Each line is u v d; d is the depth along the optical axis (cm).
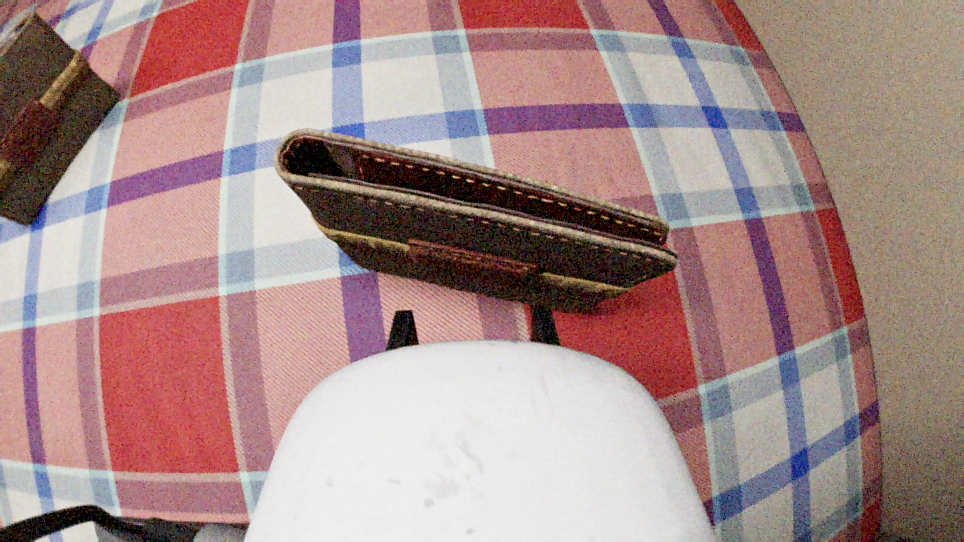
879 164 17.4
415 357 5.7
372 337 16.7
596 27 22.6
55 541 11.3
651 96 21.6
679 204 20.0
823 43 19.1
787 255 20.2
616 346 17.8
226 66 19.2
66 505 12.2
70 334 14.6
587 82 21.2
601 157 20.0
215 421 14.9
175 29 19.6
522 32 21.7
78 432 13.5
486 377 5.2
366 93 19.5
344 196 9.2
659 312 18.4
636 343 17.9
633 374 17.5
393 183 10.3
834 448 17.7
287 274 16.9
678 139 21.0
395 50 20.4
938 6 9.6
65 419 13.4
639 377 17.5
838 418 18.2
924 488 13.5
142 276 15.9
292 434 5.2
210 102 18.5
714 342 18.4
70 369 14.2
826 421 18.0
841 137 20.0
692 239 19.6
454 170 9.2
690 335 18.3
